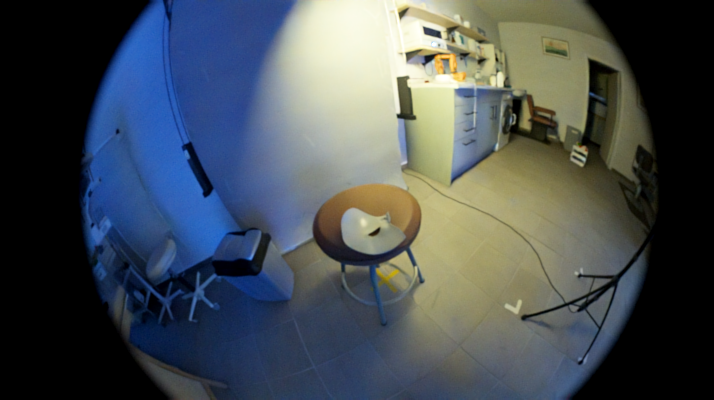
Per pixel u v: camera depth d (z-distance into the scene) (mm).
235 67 550
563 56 986
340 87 919
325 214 538
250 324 646
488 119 1448
